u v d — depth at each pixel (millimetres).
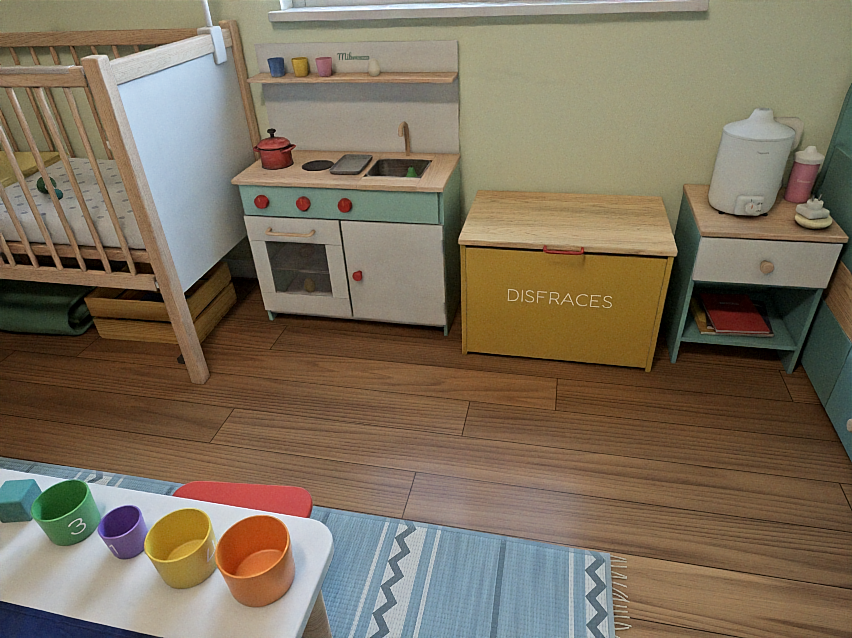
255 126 2005
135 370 1909
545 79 1756
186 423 1685
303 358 1921
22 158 2106
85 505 729
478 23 1712
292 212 1835
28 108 2202
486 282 1729
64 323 2026
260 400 1754
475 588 1216
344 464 1526
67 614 660
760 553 1258
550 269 1660
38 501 735
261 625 639
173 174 1624
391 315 1971
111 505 787
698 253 1584
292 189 1790
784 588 1190
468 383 1775
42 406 1778
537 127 1838
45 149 2288
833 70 1587
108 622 650
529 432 1591
